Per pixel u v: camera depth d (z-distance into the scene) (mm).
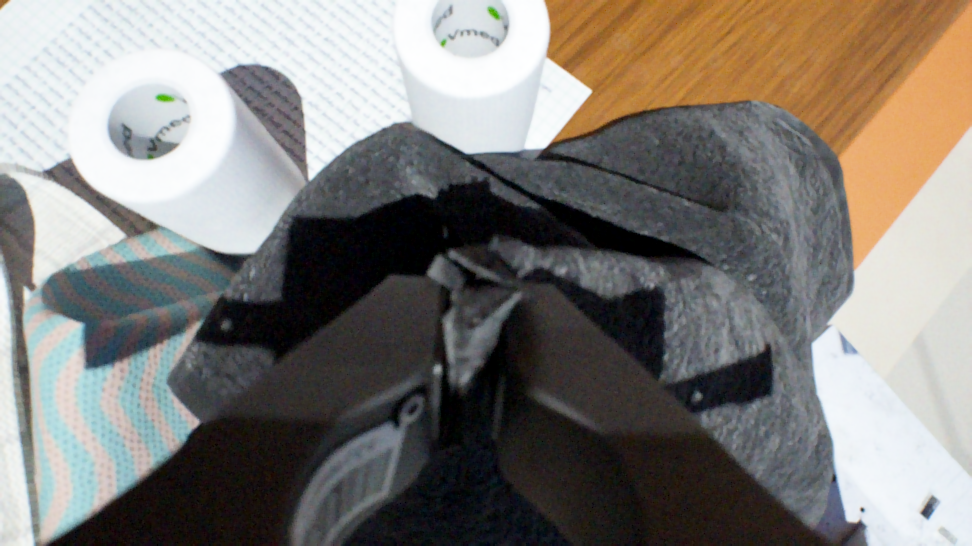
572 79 249
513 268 95
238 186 174
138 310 195
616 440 72
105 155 158
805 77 253
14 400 174
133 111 169
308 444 68
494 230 164
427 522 120
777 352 168
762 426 164
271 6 251
